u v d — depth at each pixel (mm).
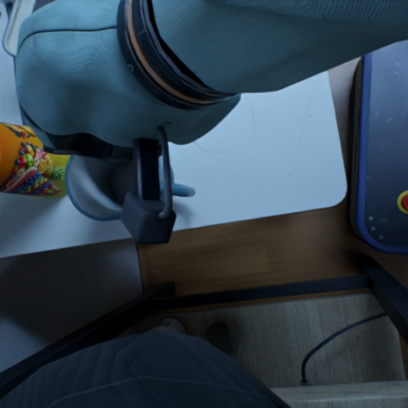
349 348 916
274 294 973
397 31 78
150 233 202
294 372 944
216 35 124
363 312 909
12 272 736
